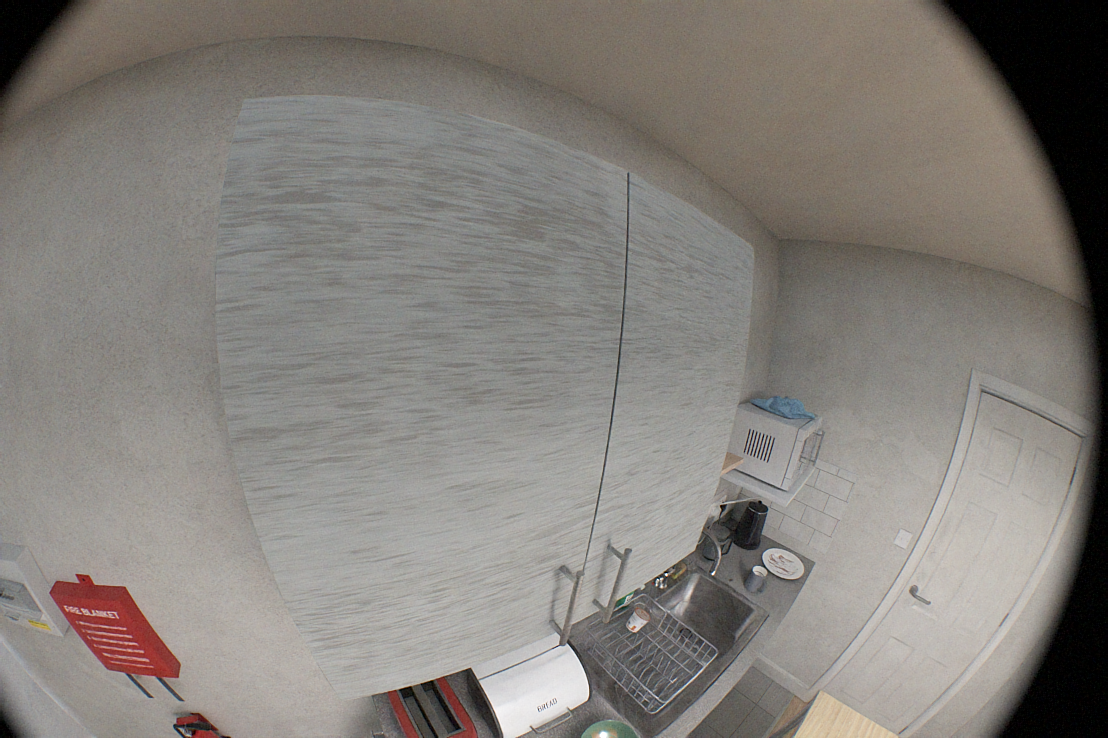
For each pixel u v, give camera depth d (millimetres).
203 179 314
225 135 304
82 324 247
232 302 187
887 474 851
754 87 356
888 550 788
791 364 1311
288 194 184
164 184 275
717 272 452
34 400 187
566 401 360
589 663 866
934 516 582
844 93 223
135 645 314
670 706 660
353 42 336
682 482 548
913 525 687
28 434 178
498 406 320
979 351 387
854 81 177
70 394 250
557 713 662
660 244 373
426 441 294
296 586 261
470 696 741
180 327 367
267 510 235
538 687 677
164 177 270
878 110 196
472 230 262
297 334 219
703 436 544
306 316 219
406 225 236
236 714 520
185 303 362
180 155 272
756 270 1147
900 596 660
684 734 554
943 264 485
